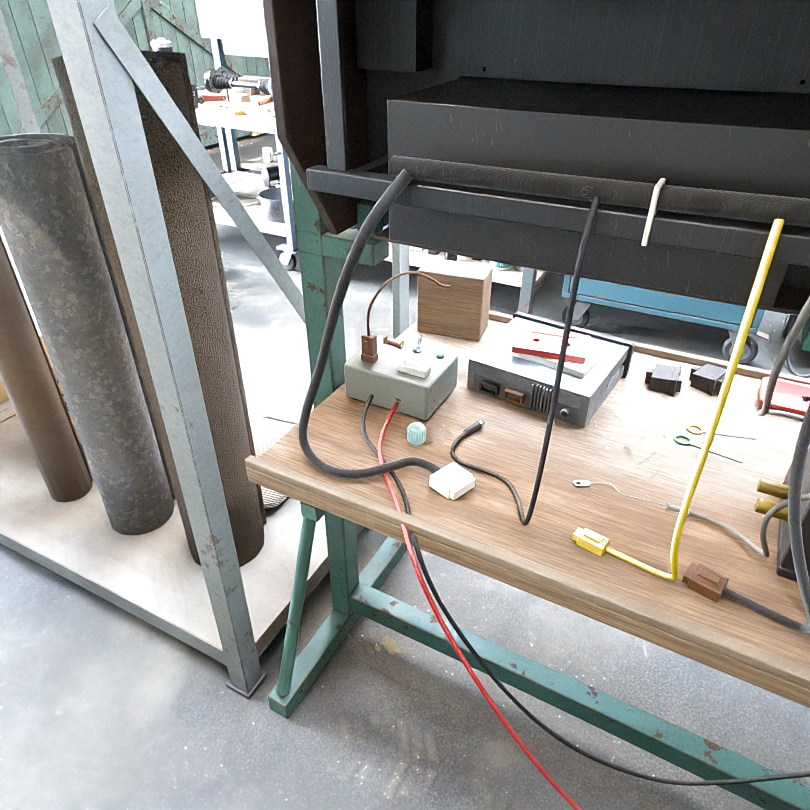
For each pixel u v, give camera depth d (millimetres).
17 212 927
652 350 983
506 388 865
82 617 1254
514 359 879
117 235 660
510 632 1220
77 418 1144
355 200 759
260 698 1110
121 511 1262
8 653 1190
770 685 543
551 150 508
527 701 1105
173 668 1160
